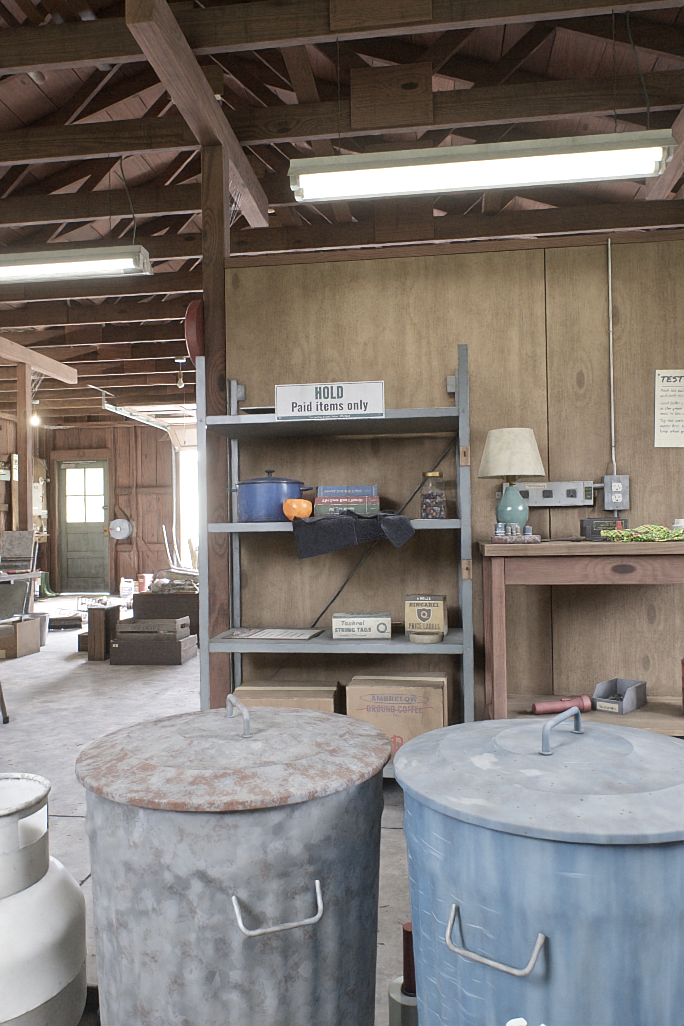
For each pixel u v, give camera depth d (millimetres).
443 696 2416
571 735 1047
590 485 2631
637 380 2652
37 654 5626
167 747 1047
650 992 803
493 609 2228
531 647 2691
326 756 1019
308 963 944
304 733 1101
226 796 902
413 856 972
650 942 801
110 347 7027
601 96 2931
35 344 6485
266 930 883
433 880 917
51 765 2933
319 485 2796
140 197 3813
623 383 2658
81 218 3857
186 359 7575
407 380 2758
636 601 2645
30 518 6532
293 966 939
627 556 2185
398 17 2413
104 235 6956
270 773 958
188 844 907
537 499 2654
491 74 3594
